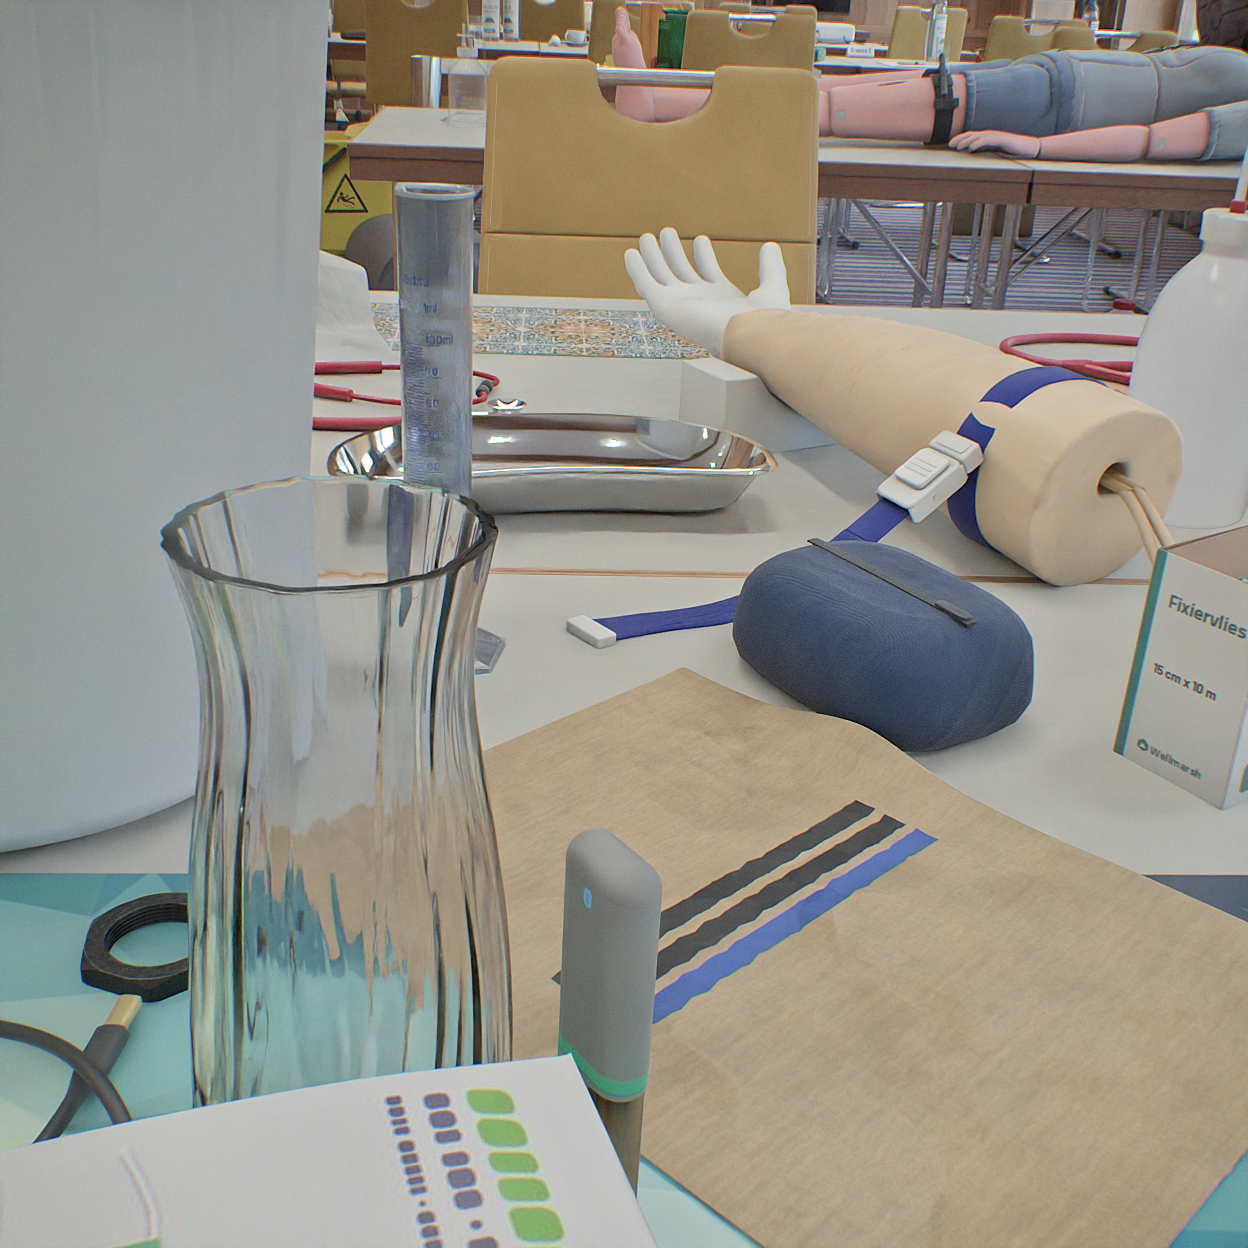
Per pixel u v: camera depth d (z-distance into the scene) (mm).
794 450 1048
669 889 535
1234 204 881
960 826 585
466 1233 226
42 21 407
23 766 507
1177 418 903
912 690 614
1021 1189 409
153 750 535
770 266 1137
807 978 491
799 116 1703
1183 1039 471
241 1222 225
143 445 482
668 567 831
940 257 3117
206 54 448
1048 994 489
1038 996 488
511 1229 228
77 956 487
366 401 1104
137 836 556
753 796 601
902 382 874
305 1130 244
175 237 462
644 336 1351
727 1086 442
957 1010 480
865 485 983
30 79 411
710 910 525
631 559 840
